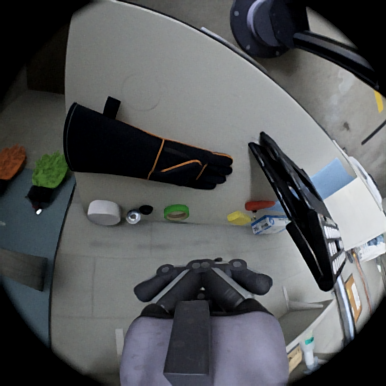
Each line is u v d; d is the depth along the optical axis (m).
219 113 0.274
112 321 0.371
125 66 0.182
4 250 0.165
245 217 0.683
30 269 0.255
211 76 0.215
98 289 0.408
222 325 0.060
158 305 0.084
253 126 0.307
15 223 0.347
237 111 0.274
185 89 0.228
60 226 0.434
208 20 0.613
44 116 0.633
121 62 0.176
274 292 0.709
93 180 0.374
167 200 0.512
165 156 0.312
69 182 0.530
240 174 0.446
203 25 0.636
